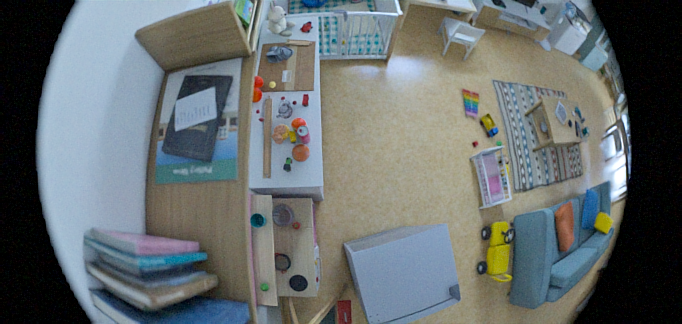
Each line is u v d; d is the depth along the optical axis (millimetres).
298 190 1454
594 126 2315
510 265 1870
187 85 537
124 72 396
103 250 234
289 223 1516
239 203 486
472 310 1766
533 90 2390
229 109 536
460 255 1929
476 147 2196
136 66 440
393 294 1096
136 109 460
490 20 2399
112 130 371
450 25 2259
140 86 469
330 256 1947
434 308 1065
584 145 2219
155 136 524
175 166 500
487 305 1767
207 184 495
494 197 1966
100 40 282
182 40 474
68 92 212
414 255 1150
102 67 312
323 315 1179
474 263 1902
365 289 1106
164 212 475
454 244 1959
